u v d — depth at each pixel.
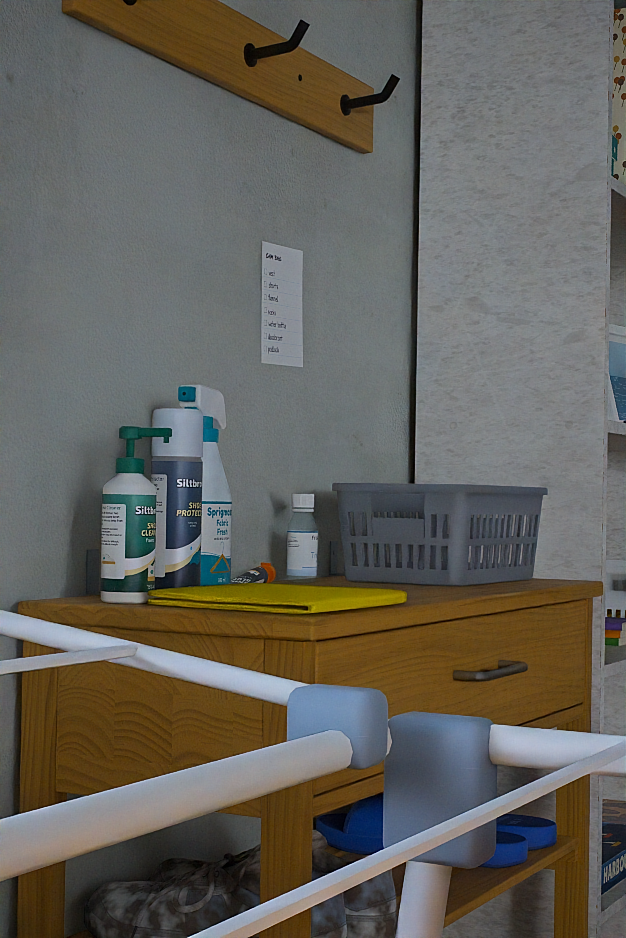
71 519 1.544
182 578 1.483
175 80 1.706
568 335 2.138
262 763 0.422
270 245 1.893
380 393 2.180
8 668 0.454
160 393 1.684
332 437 2.049
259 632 1.319
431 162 2.241
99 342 1.584
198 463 1.496
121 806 0.362
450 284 2.222
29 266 1.482
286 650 1.315
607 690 2.869
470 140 2.213
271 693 0.488
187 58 1.694
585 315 2.127
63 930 1.441
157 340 1.678
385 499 2.011
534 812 2.144
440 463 2.223
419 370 2.242
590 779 2.107
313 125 1.962
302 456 1.975
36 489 1.494
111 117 1.600
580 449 2.126
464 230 2.214
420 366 2.241
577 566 2.123
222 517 1.589
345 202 2.078
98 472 1.584
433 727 0.484
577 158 2.138
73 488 1.546
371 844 1.866
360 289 2.121
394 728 0.489
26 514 1.481
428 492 1.828
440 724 0.484
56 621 1.420
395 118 2.218
